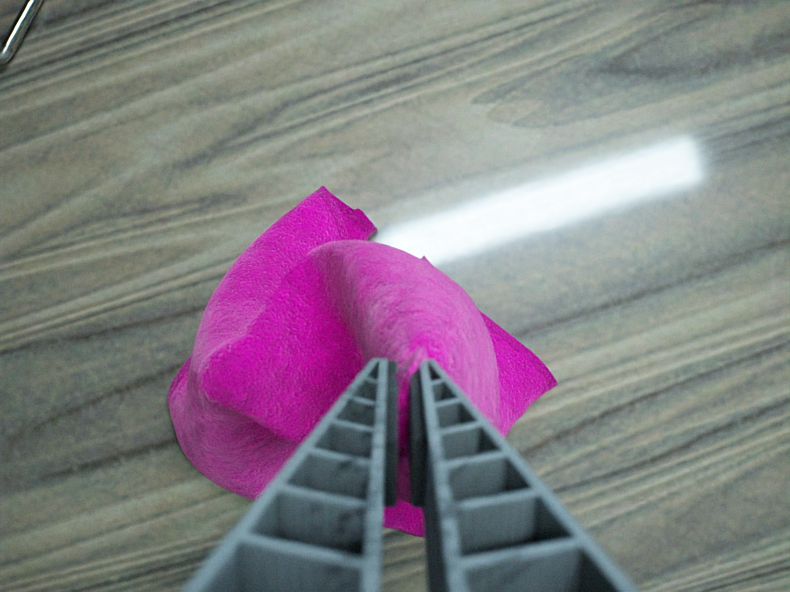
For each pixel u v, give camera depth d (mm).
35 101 311
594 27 299
